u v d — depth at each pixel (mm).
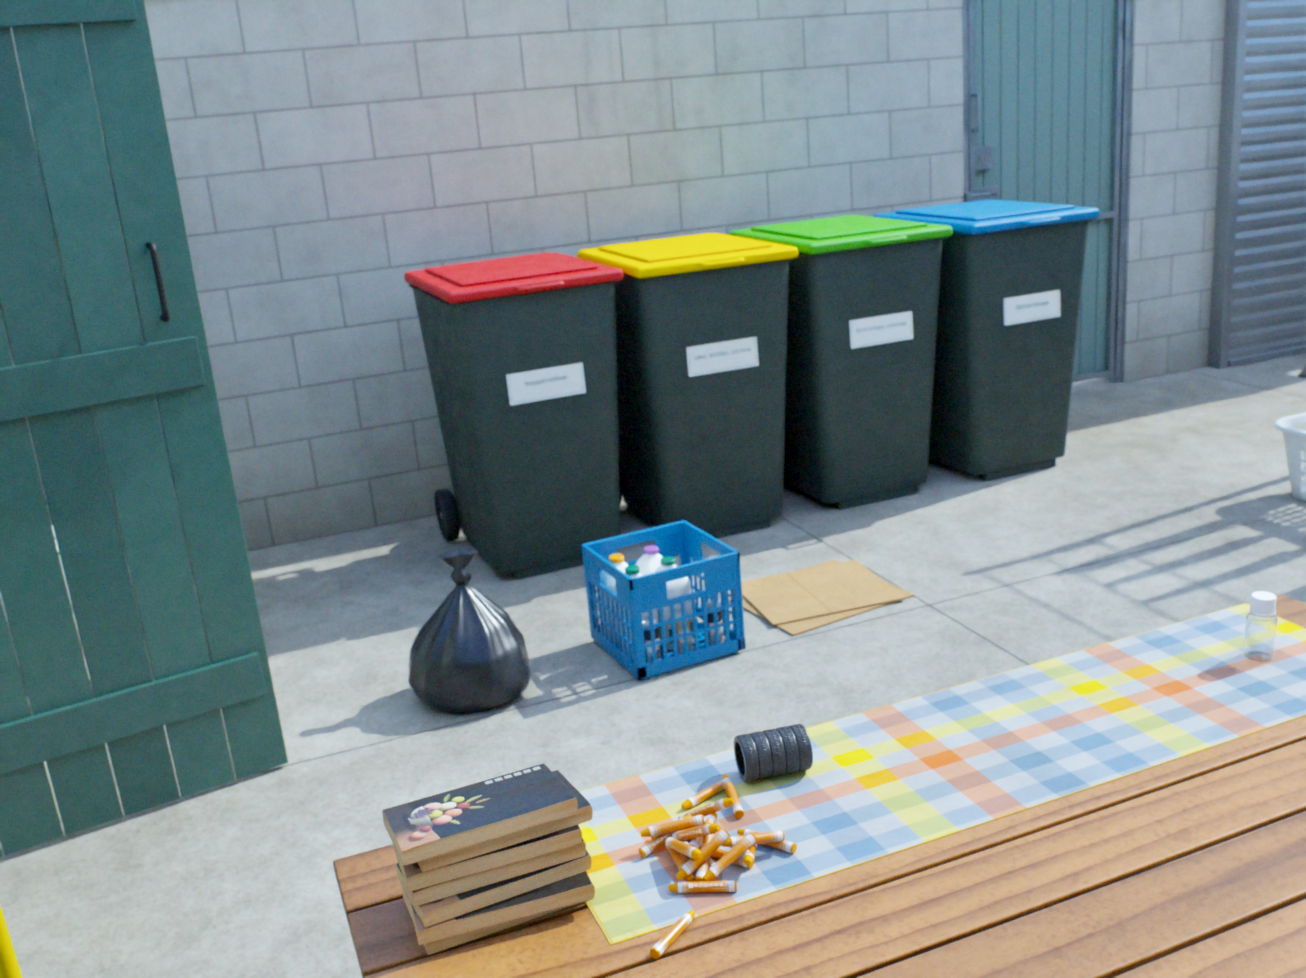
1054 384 4795
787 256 4171
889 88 5232
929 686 3251
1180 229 6014
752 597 3876
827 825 1351
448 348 4036
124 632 2819
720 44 4906
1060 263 4626
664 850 1331
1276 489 4475
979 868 1257
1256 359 6302
